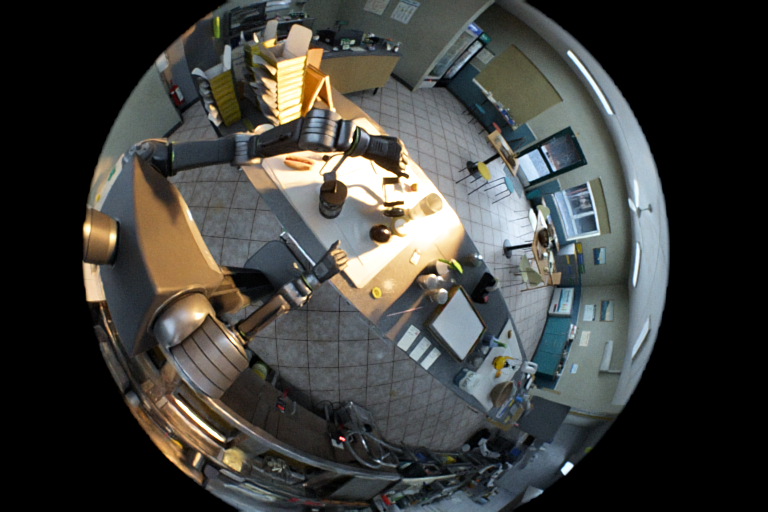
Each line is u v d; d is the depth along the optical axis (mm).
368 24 1318
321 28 1461
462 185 2357
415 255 862
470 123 2919
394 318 792
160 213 112
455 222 984
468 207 2330
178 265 124
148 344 64
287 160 651
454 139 2517
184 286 120
